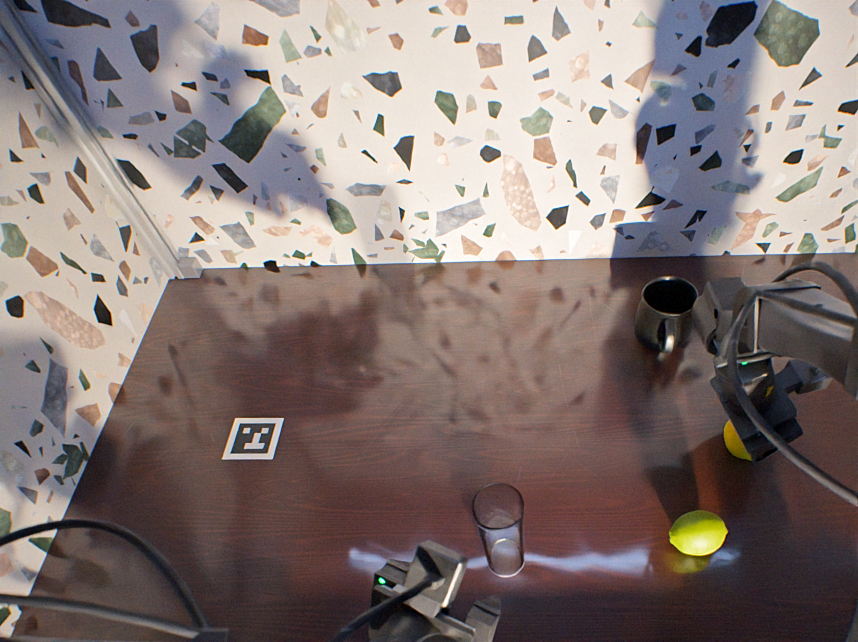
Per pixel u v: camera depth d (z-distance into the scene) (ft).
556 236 3.333
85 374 2.812
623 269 3.409
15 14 2.348
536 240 3.356
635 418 2.859
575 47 2.500
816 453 2.728
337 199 3.122
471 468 2.737
